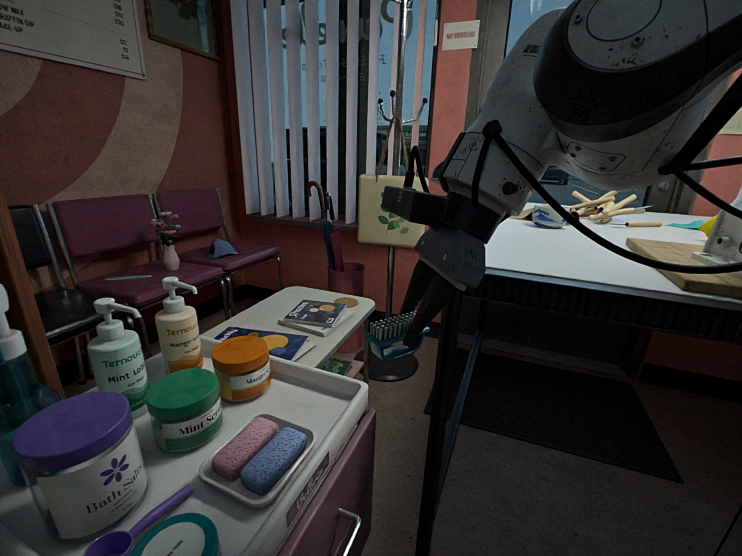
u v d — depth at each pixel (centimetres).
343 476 45.5
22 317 44.1
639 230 90.5
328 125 178.8
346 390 55.6
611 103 19.3
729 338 41.9
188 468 41.7
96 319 110.5
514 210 32.4
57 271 131.2
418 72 157.1
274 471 38.9
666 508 103.3
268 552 32.5
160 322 53.3
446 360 63.1
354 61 170.2
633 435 131.5
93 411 34.4
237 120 213.2
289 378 59.5
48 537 33.2
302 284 230.3
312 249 219.3
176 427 42.0
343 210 466.8
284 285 236.5
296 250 224.2
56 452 29.4
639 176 26.8
